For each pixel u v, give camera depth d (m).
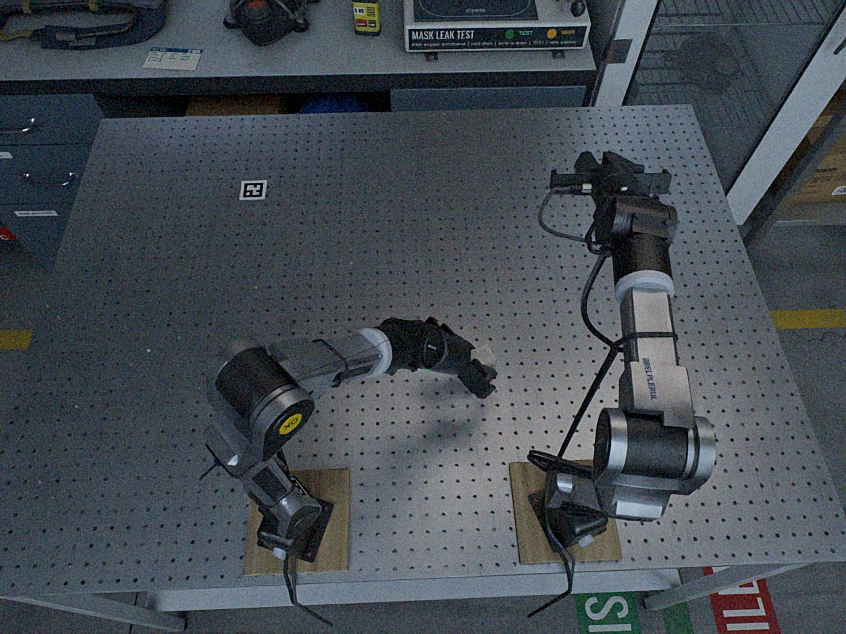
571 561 0.902
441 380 1.057
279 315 1.121
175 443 0.999
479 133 1.358
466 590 1.513
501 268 1.176
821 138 1.833
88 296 1.140
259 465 0.637
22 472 0.974
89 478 0.971
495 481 0.970
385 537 0.926
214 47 1.503
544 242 1.207
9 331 2.133
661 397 0.550
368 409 1.030
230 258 1.185
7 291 2.217
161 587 0.890
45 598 1.047
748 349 1.090
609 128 1.368
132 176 1.290
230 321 1.114
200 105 2.004
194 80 1.456
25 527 0.932
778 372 1.067
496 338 1.099
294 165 1.308
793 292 2.228
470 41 1.459
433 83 1.485
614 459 0.540
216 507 0.948
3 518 0.938
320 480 0.958
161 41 1.514
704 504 0.954
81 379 1.055
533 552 0.906
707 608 1.702
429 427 1.014
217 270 1.171
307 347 0.626
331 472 0.964
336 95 1.897
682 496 0.959
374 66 1.470
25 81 1.443
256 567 0.894
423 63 1.476
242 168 1.303
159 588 0.890
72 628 1.671
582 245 1.210
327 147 1.335
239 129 1.362
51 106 1.511
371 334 0.708
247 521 0.937
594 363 1.075
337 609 1.697
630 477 0.577
